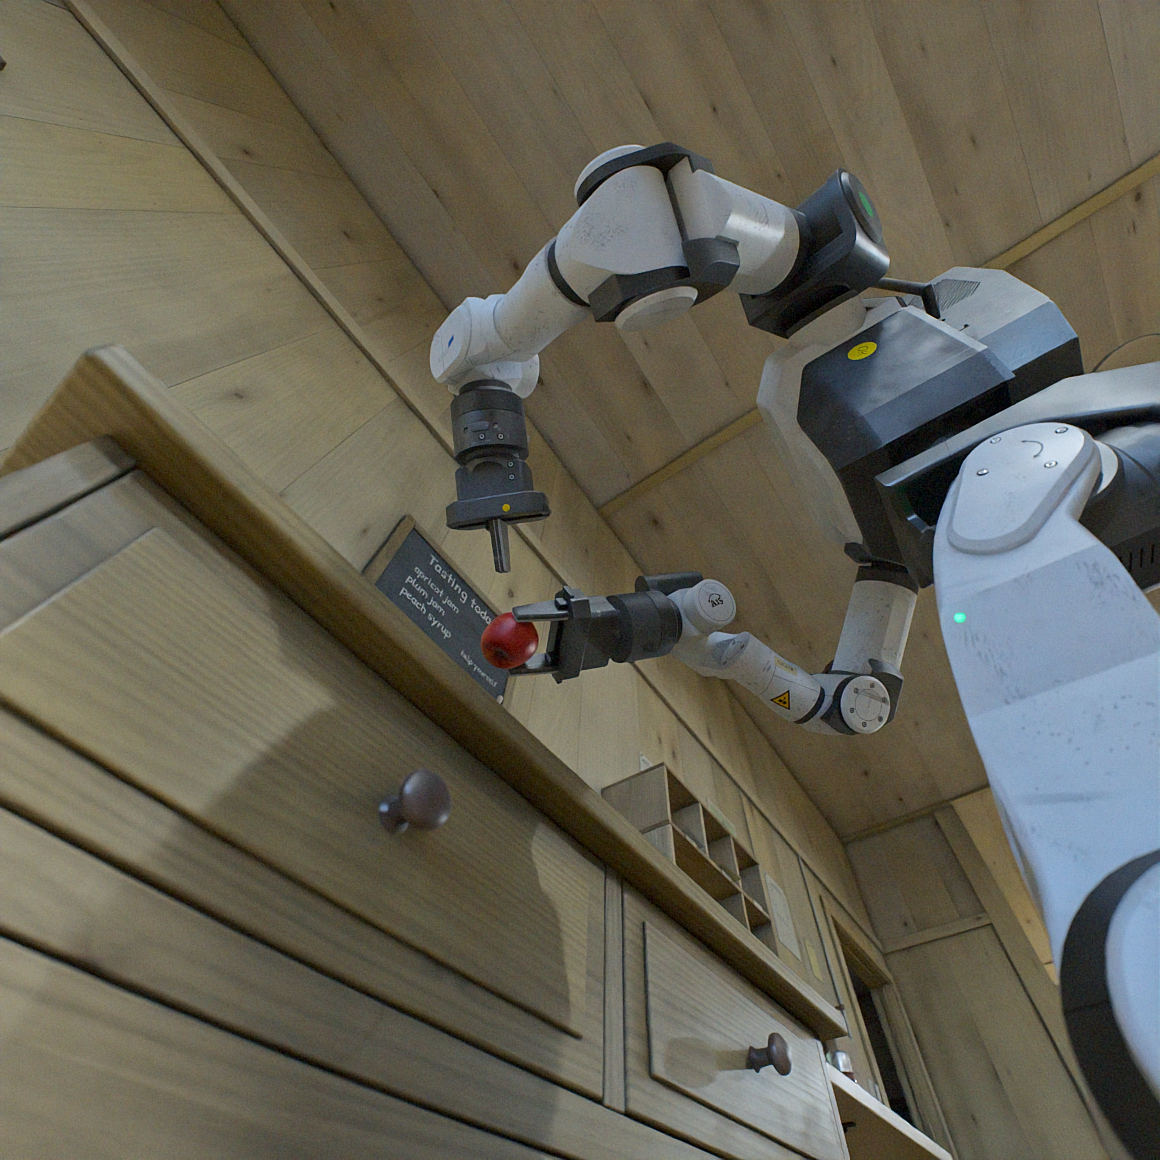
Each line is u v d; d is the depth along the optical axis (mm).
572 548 2283
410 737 356
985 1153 2636
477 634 1366
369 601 348
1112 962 184
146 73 1325
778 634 3227
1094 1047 187
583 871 447
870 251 596
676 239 473
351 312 1645
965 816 3972
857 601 838
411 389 1696
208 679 262
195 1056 193
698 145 2089
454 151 2132
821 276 603
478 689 399
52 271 846
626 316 490
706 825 1593
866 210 593
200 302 1106
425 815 293
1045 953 4902
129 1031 182
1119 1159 199
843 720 751
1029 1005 2925
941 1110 2838
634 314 486
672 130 2069
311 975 241
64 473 254
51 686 208
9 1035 159
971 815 3964
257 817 250
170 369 960
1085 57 1889
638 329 531
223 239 1274
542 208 2219
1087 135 2001
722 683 3373
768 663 763
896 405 531
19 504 232
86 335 847
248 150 1584
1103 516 367
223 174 1372
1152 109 1949
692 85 1996
